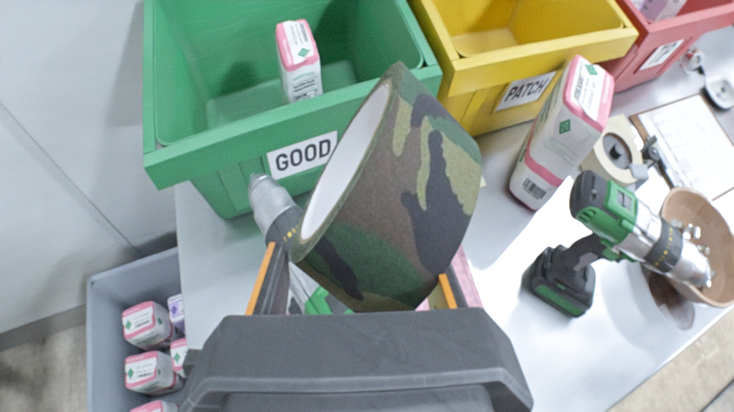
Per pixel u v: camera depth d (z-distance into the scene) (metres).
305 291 0.340
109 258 1.077
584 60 0.525
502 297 0.588
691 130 0.783
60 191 0.796
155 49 0.463
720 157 0.757
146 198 0.944
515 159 0.704
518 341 0.560
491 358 0.102
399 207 0.145
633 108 0.798
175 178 0.422
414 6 0.564
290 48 0.525
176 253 1.026
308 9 0.653
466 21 0.804
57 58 0.573
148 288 1.088
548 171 0.573
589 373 0.544
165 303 1.185
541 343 0.560
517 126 0.738
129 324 1.004
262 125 0.421
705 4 0.725
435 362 0.102
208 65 0.647
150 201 0.960
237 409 0.094
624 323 0.581
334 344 0.108
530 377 0.538
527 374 0.539
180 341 1.003
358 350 0.106
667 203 0.631
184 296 0.549
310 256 0.156
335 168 0.228
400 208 0.145
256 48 0.665
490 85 0.533
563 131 0.515
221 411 0.094
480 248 0.621
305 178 0.595
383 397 0.097
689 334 0.579
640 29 0.585
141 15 0.589
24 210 0.788
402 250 0.149
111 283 1.000
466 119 0.637
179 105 0.522
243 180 0.523
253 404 0.095
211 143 0.407
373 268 0.152
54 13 0.519
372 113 0.216
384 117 0.151
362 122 0.221
